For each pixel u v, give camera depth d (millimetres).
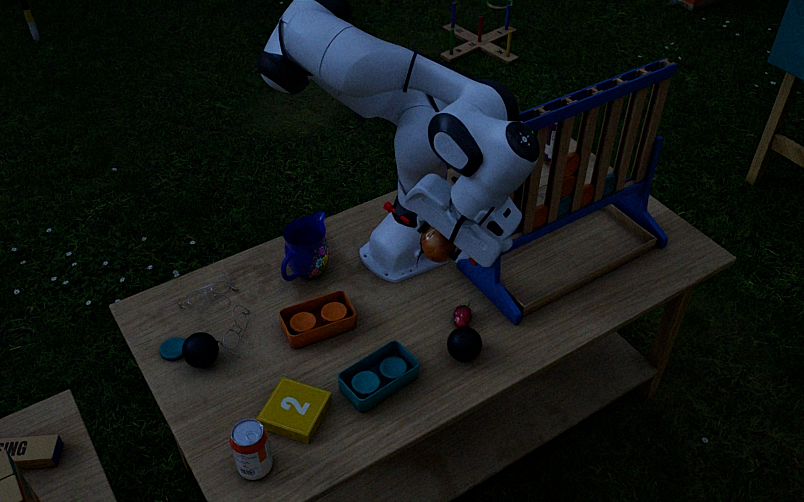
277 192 2962
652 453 2138
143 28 3903
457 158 1248
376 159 3124
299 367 1599
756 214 2903
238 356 1614
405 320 1697
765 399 2286
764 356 2405
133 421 2202
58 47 3752
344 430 1490
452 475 1912
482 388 1566
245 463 1360
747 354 2410
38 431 1687
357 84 1312
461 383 1575
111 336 2430
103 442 2150
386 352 1604
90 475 1611
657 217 1962
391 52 1319
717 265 1837
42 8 4046
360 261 1831
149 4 4088
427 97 1633
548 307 1731
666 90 1664
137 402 2248
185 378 1575
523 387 2110
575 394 2095
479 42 3801
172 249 2723
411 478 1904
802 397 2293
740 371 2361
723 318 2518
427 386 1568
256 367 1598
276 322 1688
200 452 1450
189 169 3060
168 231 2792
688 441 2177
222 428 1489
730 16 4082
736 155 3176
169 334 1660
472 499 2039
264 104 3409
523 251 1855
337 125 3297
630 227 1912
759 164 2965
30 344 2402
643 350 2416
